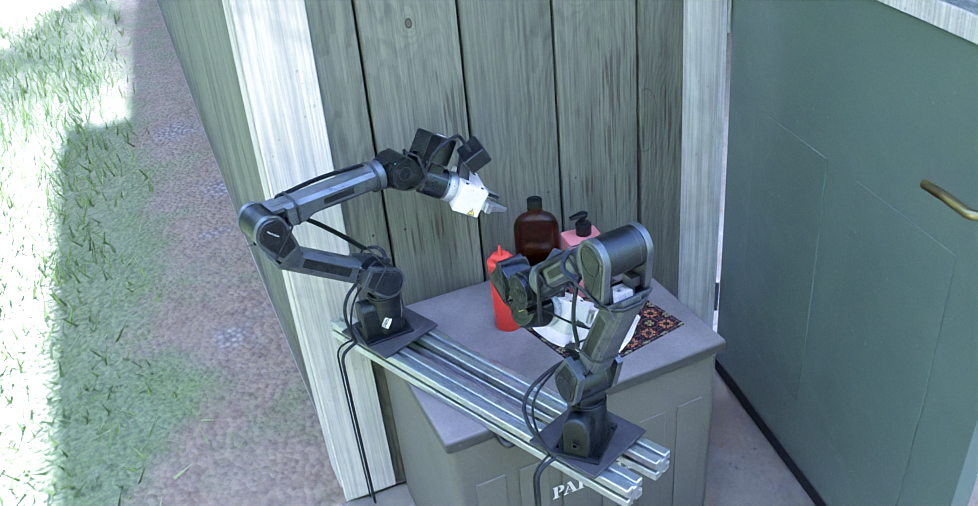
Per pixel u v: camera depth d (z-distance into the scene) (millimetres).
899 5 1354
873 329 1622
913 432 1543
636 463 1422
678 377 1714
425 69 1717
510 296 1503
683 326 1761
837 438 1826
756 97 1914
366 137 1728
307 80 1605
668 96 1994
